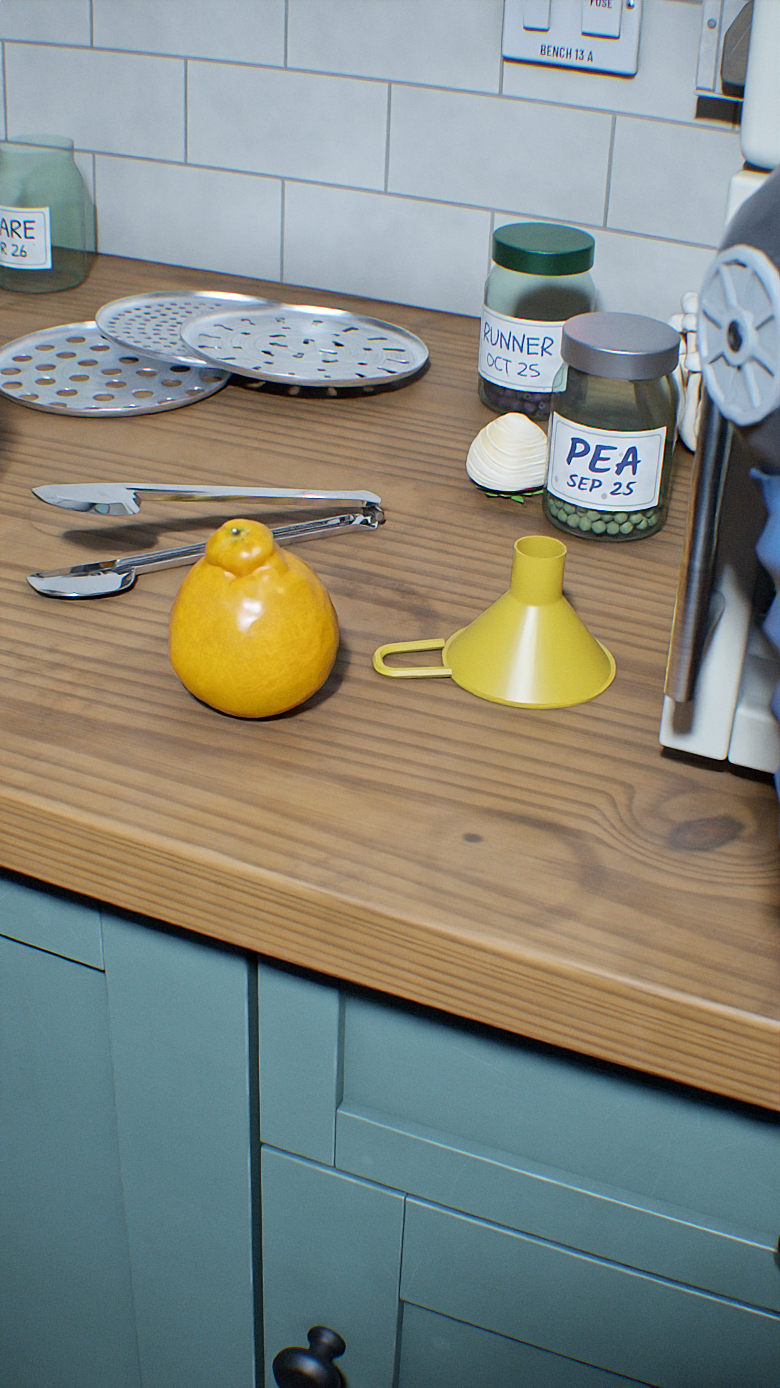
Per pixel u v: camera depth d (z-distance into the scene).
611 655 0.781
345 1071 0.737
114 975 0.755
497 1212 0.730
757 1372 0.715
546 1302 0.745
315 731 0.720
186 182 1.194
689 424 0.951
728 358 0.453
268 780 0.688
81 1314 0.912
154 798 0.674
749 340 0.442
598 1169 0.705
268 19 1.113
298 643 0.695
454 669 0.761
